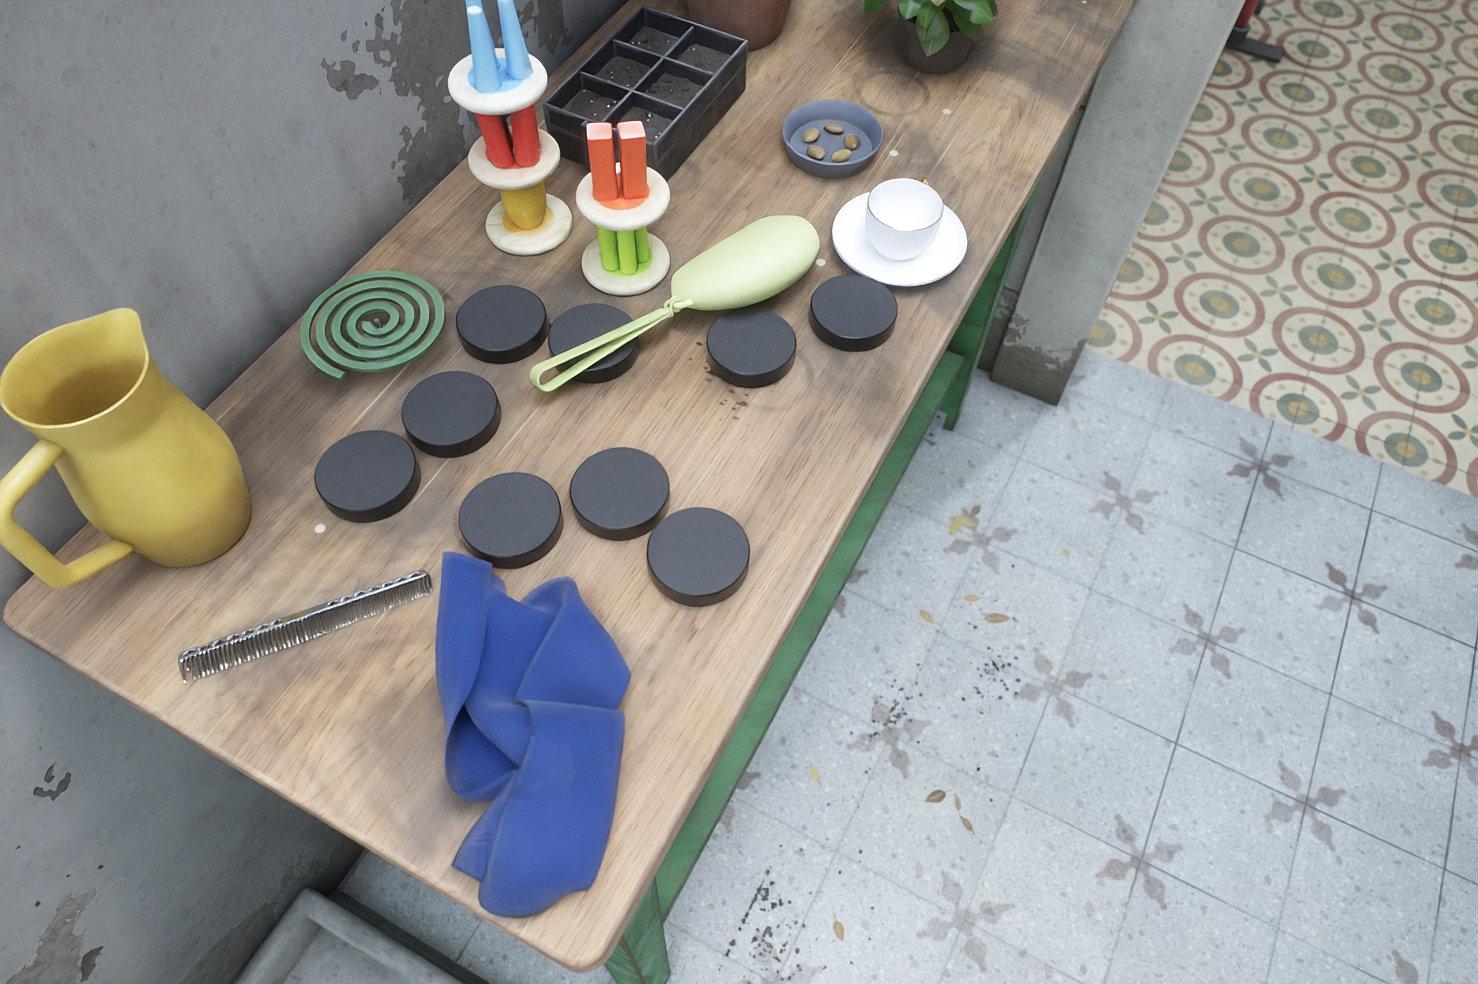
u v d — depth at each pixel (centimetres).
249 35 74.1
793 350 86.2
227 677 71.3
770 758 157.0
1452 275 217.1
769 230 87.6
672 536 76.2
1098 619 171.2
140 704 70.2
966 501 183.3
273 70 77.3
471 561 73.4
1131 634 169.8
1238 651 168.6
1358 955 143.8
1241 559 178.1
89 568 68.0
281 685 71.1
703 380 86.6
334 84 83.3
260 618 73.8
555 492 78.1
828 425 84.4
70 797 89.7
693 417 84.5
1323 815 154.3
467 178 99.6
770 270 85.3
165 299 77.0
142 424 64.5
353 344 87.9
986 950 142.9
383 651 72.6
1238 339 205.8
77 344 66.4
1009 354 190.5
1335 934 145.2
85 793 91.2
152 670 71.5
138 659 71.9
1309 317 209.6
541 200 92.0
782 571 76.9
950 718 161.2
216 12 70.9
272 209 82.8
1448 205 229.0
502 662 70.3
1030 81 109.9
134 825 99.2
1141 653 168.0
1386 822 154.0
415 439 80.8
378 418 83.7
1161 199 227.9
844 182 100.5
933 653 167.1
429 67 92.6
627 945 96.1
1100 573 176.0
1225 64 255.4
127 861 100.5
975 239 96.6
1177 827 152.8
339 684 71.2
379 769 68.1
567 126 97.7
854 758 157.3
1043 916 145.6
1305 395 198.4
